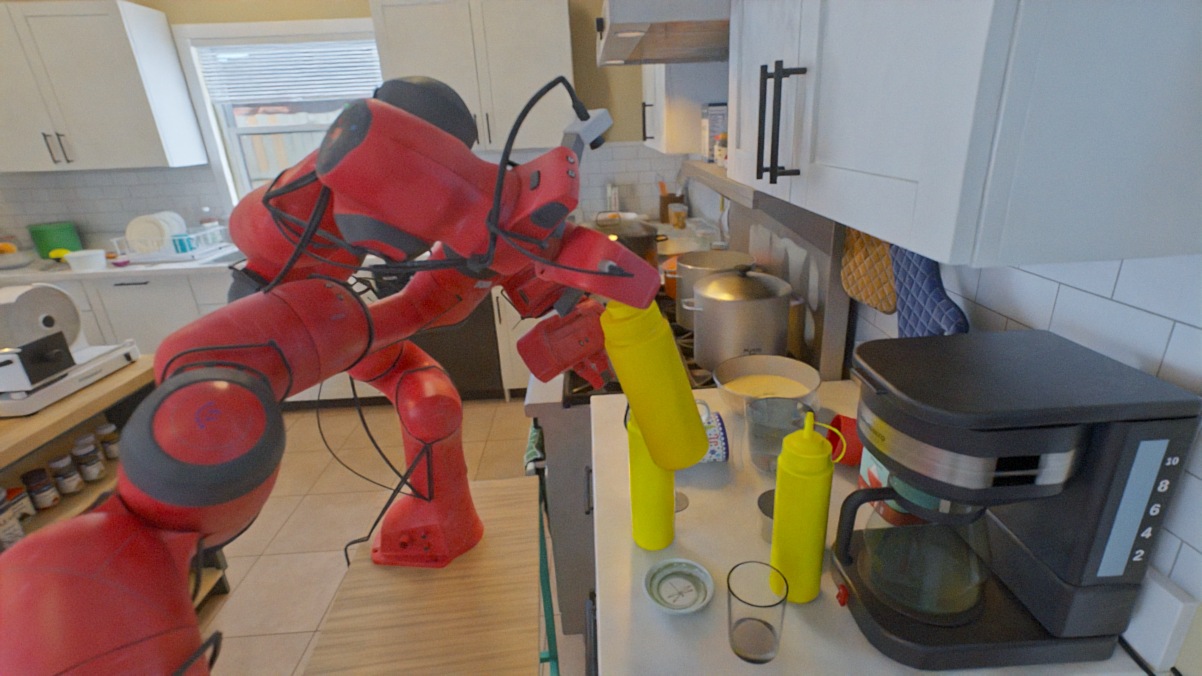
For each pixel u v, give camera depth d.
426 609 0.999
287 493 2.537
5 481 1.446
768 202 1.195
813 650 0.670
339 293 0.592
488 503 1.275
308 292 0.569
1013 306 0.829
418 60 2.881
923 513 0.630
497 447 2.825
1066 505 0.591
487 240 0.477
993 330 0.873
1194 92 0.416
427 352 3.119
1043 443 0.529
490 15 2.824
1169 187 0.439
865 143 0.596
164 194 3.363
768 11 0.873
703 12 1.063
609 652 0.682
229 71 3.158
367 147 0.411
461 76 2.915
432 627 0.962
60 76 2.847
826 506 0.684
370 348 0.625
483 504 1.273
